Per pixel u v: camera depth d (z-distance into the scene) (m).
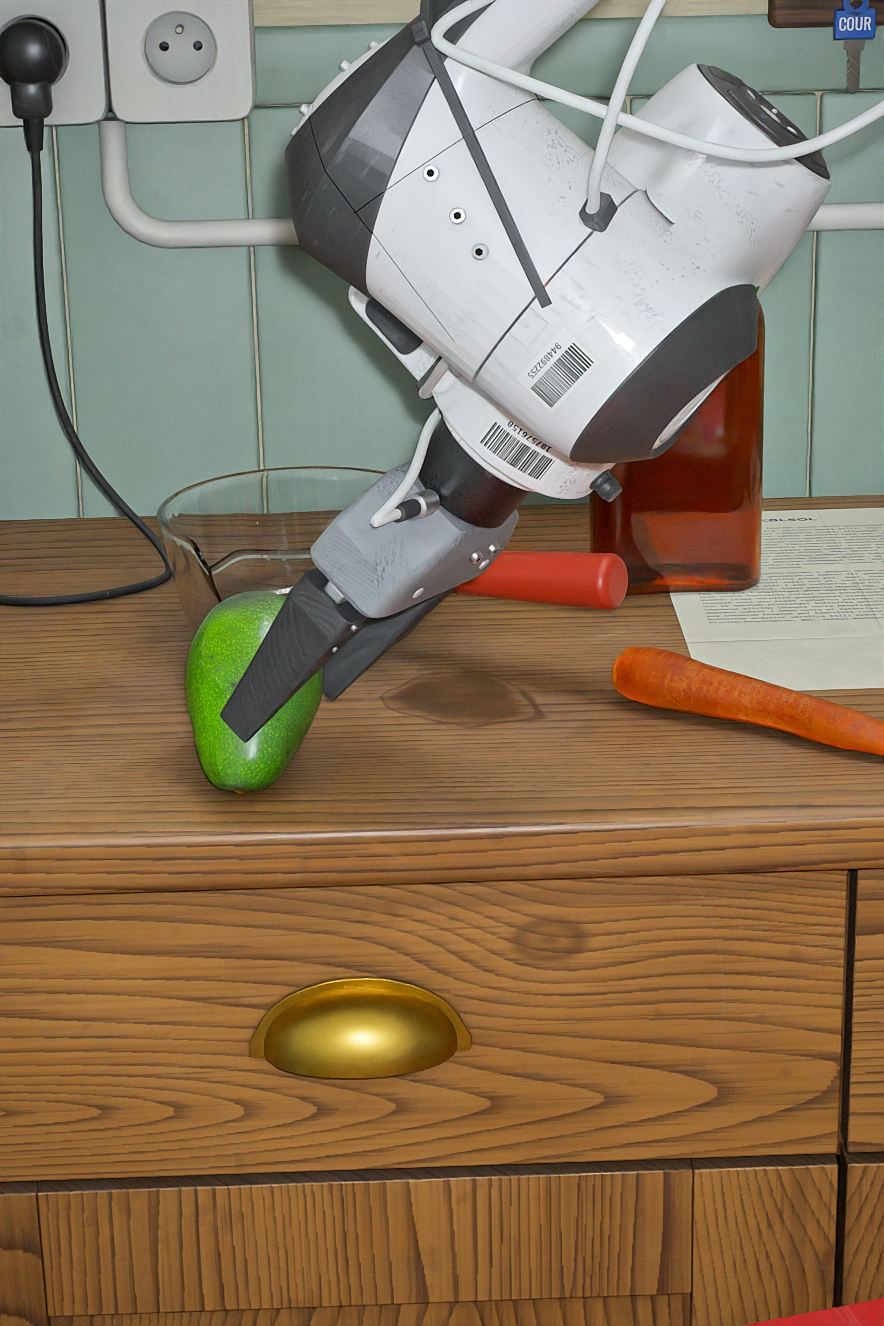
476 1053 1.255
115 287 1.589
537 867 1.189
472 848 1.185
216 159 1.565
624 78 0.907
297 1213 1.282
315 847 1.182
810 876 1.228
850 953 1.254
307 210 0.983
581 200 0.970
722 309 0.980
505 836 1.183
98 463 1.627
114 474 1.630
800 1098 1.269
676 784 1.218
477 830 1.183
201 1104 1.260
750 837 1.188
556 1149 1.274
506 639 1.403
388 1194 1.280
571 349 0.966
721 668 1.288
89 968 1.233
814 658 1.366
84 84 1.507
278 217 1.578
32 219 1.573
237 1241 1.287
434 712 1.306
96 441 1.622
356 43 1.543
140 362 1.606
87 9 1.493
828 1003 1.252
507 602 1.458
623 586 1.311
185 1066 1.252
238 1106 1.261
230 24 1.498
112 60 1.503
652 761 1.244
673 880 1.227
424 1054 1.230
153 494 1.635
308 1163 1.273
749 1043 1.258
